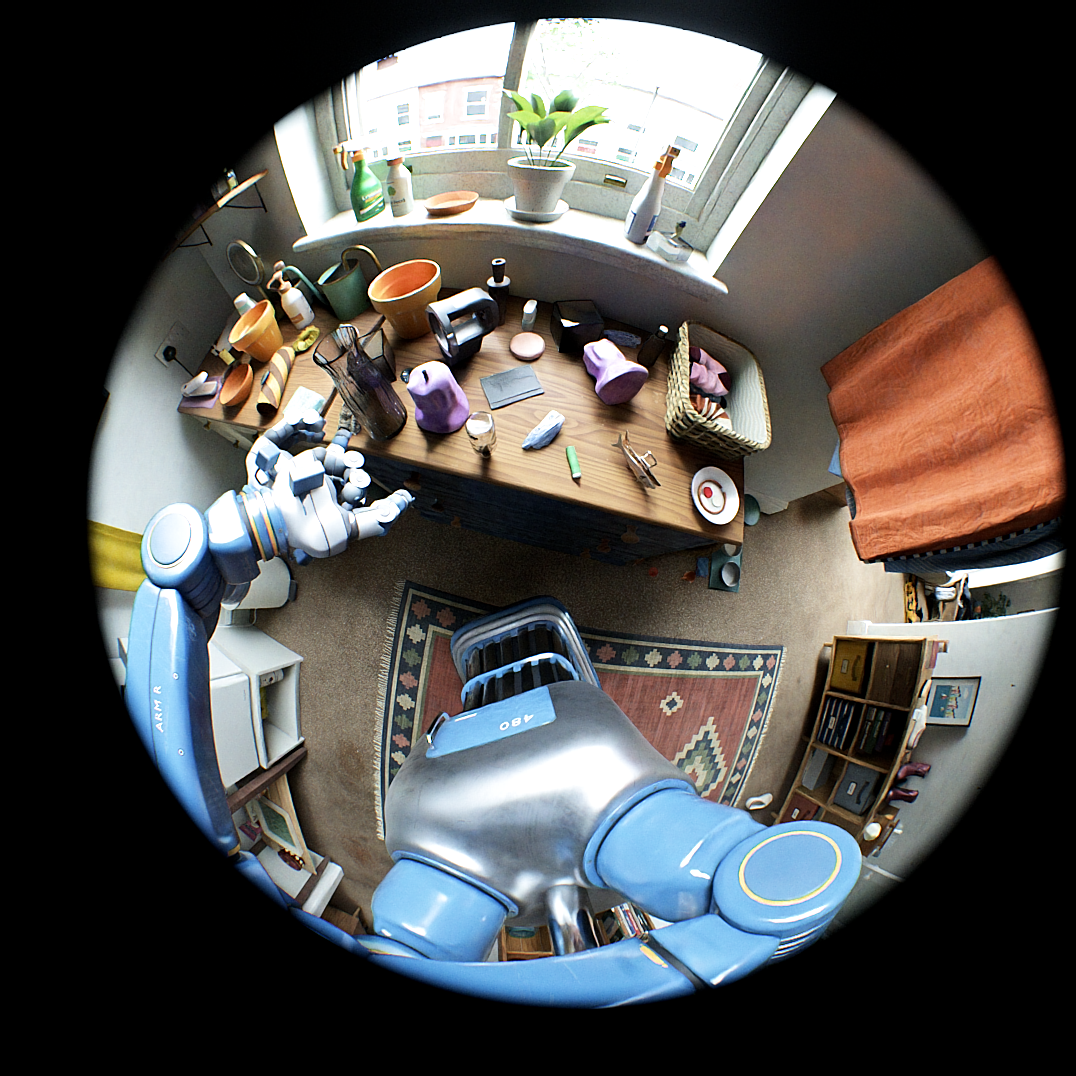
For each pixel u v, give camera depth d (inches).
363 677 35.76
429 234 14.75
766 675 49.10
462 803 6.93
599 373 18.47
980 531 4.39
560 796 7.38
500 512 28.46
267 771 15.71
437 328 16.50
